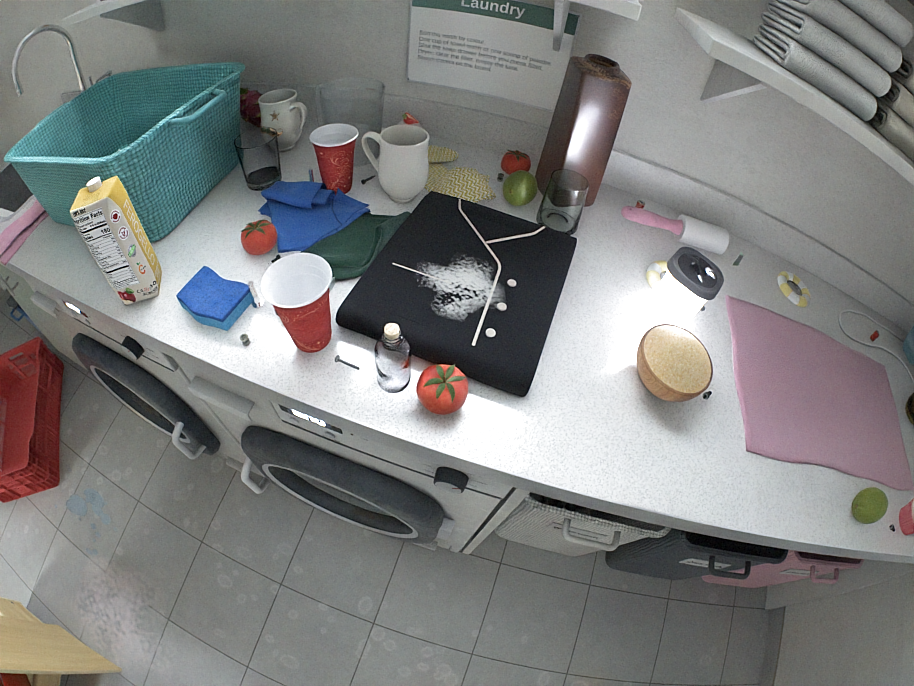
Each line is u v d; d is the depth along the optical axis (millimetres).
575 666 1024
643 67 606
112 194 400
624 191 803
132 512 1128
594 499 450
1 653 408
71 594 899
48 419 1227
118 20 578
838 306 707
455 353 499
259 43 749
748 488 460
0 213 707
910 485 455
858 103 319
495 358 498
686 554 860
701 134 660
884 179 519
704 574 1020
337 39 718
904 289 655
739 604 1125
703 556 846
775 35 362
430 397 459
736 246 755
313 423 613
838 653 683
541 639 1075
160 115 721
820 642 783
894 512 431
